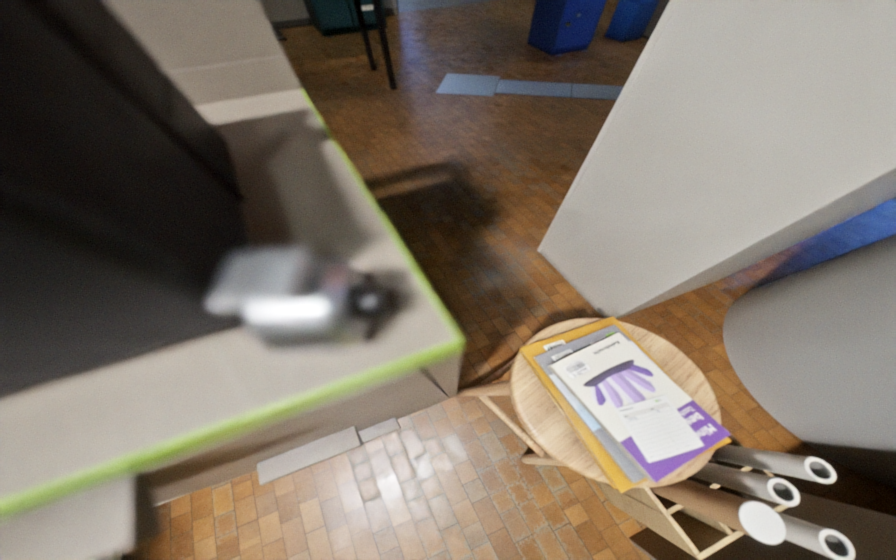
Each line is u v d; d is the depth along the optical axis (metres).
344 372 0.117
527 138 1.865
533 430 0.395
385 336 0.125
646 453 0.344
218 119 0.232
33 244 0.060
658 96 0.596
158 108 0.129
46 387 0.115
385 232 0.160
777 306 0.934
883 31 0.350
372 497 0.827
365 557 0.756
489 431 0.919
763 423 0.923
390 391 0.186
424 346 0.123
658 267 0.798
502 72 2.435
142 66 0.134
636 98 0.635
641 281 0.875
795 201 0.491
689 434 0.354
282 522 0.798
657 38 0.551
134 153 0.093
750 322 1.001
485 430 0.920
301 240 0.157
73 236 0.063
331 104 2.151
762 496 0.449
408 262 0.148
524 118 2.006
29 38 0.076
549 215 1.465
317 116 0.234
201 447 0.126
